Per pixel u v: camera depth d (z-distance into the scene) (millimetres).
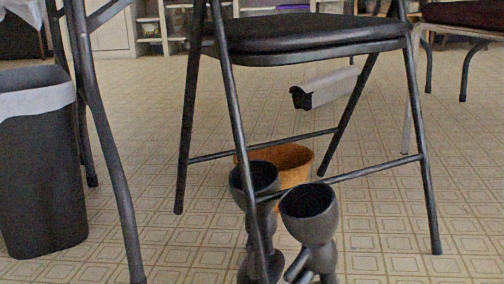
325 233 701
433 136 1580
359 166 1369
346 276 870
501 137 1533
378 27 778
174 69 3121
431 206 898
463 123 1695
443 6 1159
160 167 1449
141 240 1036
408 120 1384
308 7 3374
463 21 1083
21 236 954
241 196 797
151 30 3652
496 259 888
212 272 907
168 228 1082
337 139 1191
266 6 3590
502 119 1715
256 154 1219
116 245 1021
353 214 1096
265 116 1924
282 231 1041
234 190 801
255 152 1218
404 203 1133
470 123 1691
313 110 1970
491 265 871
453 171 1295
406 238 983
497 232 980
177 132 1783
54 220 977
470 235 977
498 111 1815
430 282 837
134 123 1935
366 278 861
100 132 846
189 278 892
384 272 875
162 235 1053
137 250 815
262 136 1681
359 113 1890
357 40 765
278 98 2201
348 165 1381
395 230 1016
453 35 3602
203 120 1919
